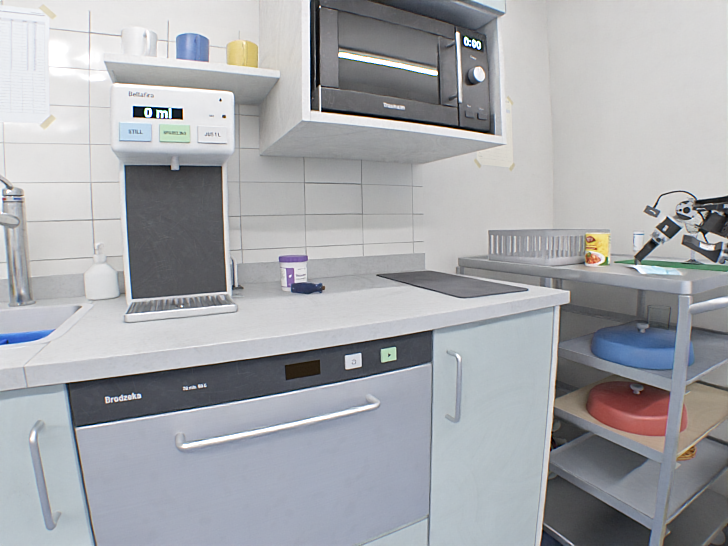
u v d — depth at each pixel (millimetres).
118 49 951
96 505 499
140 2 967
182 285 835
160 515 541
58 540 480
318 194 1246
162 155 721
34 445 434
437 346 760
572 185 1672
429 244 1460
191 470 560
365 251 1336
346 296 915
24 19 845
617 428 956
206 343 546
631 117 1405
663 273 930
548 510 1137
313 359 641
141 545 529
